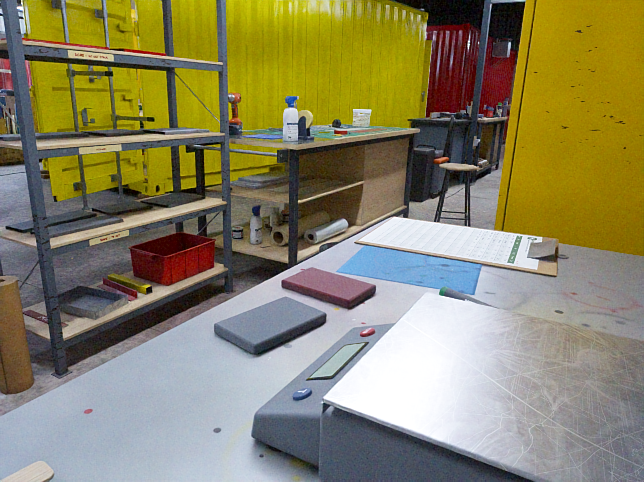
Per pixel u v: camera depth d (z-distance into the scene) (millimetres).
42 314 2183
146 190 5123
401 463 287
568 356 352
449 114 6356
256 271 3266
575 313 606
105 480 324
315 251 3035
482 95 12090
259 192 3008
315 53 6684
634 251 1020
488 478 261
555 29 996
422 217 4907
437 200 5757
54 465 335
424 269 743
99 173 4412
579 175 1037
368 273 718
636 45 936
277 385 435
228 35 5469
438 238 898
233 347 498
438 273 728
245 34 5646
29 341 2275
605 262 806
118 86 4488
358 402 291
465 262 782
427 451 277
